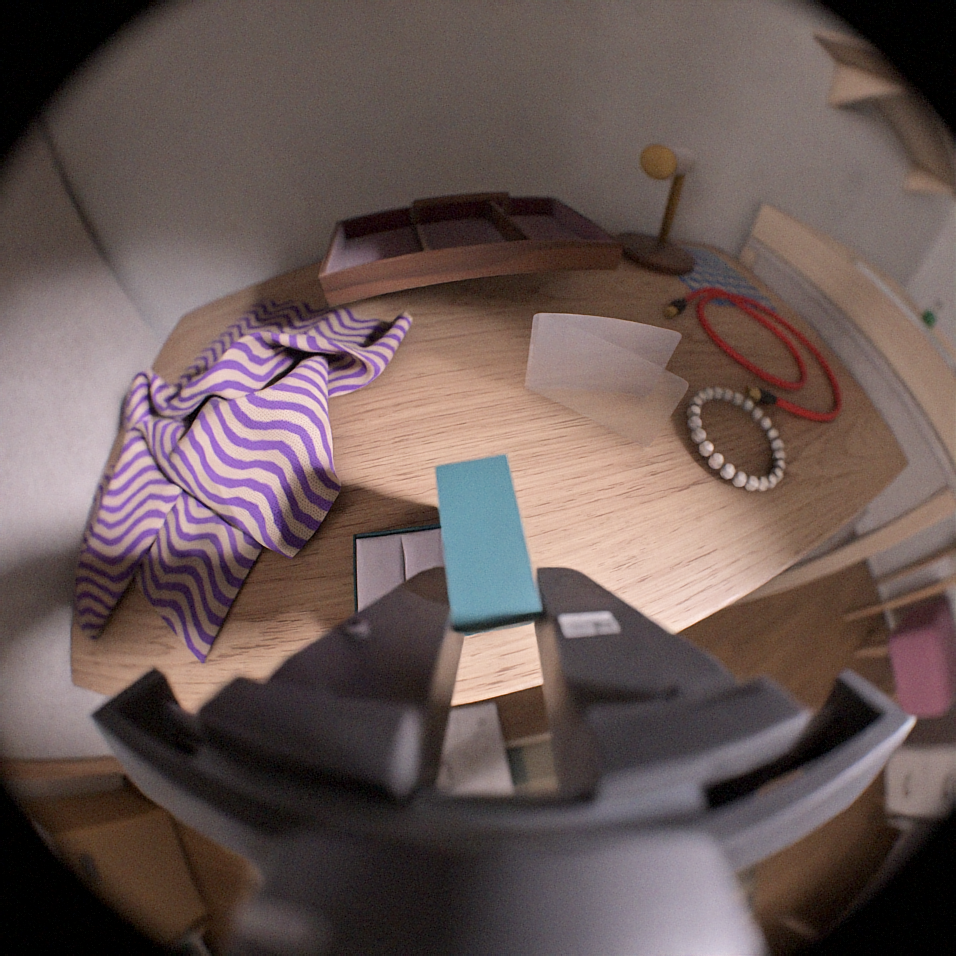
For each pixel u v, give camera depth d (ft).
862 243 1.217
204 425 0.472
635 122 0.822
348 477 0.593
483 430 0.645
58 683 0.294
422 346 0.780
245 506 0.497
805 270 1.014
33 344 0.353
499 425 0.651
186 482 0.480
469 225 0.882
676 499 0.567
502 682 0.421
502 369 0.733
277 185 0.815
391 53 0.499
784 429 0.662
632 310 0.885
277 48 0.341
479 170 0.999
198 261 0.919
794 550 0.499
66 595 0.450
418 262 0.632
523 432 0.643
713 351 0.805
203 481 0.483
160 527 0.506
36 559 0.361
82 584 0.351
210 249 0.904
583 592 0.293
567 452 0.619
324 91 0.560
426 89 0.657
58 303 0.427
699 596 0.473
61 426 0.521
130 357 0.879
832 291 0.907
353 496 0.573
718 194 1.119
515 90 0.703
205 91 0.354
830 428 0.674
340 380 0.689
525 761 2.292
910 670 1.299
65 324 0.485
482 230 0.854
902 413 0.711
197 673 0.387
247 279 1.103
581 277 0.981
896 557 2.416
